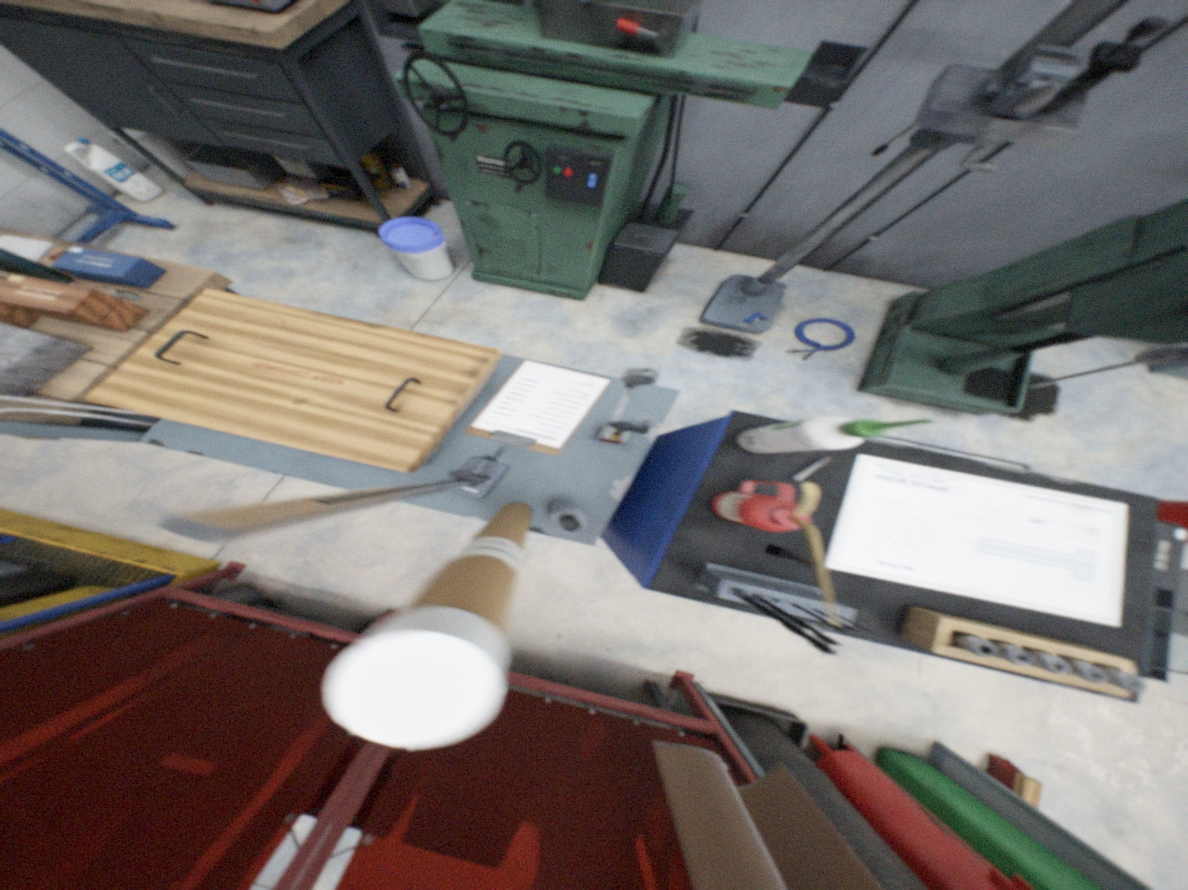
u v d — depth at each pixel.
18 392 0.519
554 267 1.402
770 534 0.424
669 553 0.415
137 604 0.952
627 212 1.339
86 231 1.577
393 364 0.533
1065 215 1.190
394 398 0.481
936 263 1.503
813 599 0.361
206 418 0.503
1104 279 0.977
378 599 1.235
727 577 0.377
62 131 1.525
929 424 1.463
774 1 0.844
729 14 0.883
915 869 0.771
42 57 1.085
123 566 1.129
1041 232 1.266
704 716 0.995
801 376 1.519
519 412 0.637
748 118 1.107
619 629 1.220
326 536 1.294
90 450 1.374
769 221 1.476
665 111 0.998
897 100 0.981
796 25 0.877
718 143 1.204
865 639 0.392
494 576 0.200
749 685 1.177
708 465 0.448
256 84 1.015
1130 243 0.984
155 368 0.524
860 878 0.532
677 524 0.430
